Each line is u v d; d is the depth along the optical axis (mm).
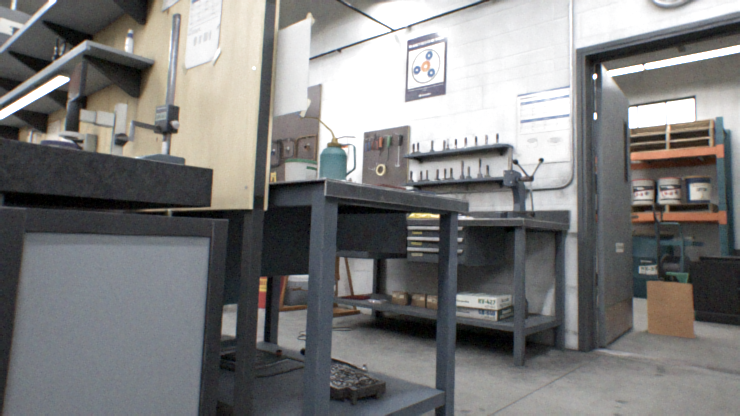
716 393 2422
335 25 5294
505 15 3915
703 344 3642
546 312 3452
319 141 5274
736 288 4630
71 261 1005
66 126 1684
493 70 3937
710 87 7067
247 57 1381
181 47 1667
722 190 6072
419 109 4404
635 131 7052
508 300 3256
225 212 1703
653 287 4071
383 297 4154
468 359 2948
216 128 1455
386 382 1693
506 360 2951
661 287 4040
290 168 1383
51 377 970
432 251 3246
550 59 3625
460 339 3543
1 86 2992
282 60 1371
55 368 976
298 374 1754
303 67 1305
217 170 1427
